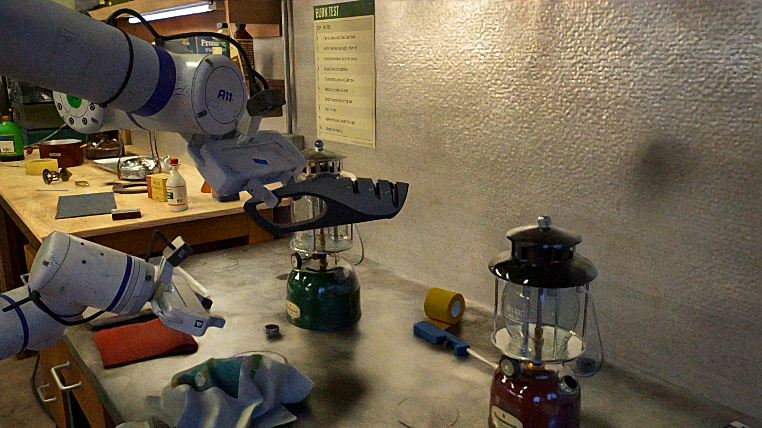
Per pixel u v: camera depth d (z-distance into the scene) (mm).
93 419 1224
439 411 968
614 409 971
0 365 3067
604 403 988
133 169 2314
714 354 984
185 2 1977
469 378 1067
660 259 1032
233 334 1244
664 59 978
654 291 1049
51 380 2074
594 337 1159
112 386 1049
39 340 1042
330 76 1725
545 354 856
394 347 1184
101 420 1158
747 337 940
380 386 1043
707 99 935
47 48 607
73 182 2319
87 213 1833
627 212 1068
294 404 991
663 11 968
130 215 1776
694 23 933
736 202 924
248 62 946
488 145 1299
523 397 860
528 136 1212
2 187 2237
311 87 1815
